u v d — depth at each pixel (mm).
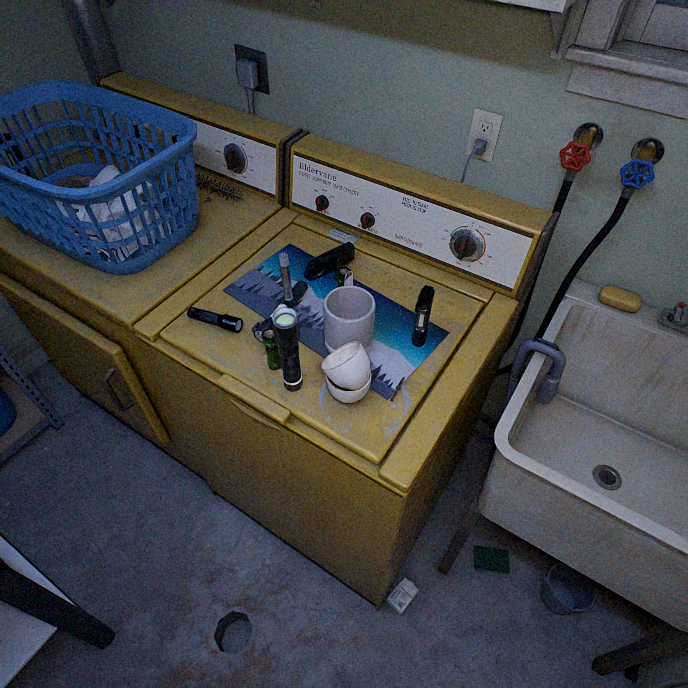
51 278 1174
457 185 1137
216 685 1407
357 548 1190
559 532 1045
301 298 1120
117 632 1493
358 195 1220
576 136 1054
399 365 995
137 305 1110
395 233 1219
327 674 1426
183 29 1474
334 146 1254
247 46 1385
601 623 1515
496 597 1561
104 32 1575
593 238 1132
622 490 1237
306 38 1268
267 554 1644
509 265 1099
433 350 1024
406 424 936
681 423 1257
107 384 1297
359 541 1146
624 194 1026
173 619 1516
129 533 1687
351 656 1455
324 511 1147
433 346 1028
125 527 1700
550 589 1446
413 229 1185
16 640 1273
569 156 1095
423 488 1062
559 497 952
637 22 939
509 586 1583
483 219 1076
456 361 1008
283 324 805
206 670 1431
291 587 1578
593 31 916
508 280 1119
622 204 1042
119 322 1101
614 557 990
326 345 991
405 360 1003
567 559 1109
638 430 1345
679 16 901
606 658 1368
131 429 1954
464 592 1570
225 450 1280
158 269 1190
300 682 1413
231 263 1206
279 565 1621
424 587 1579
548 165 1134
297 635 1490
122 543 1665
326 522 1194
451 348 1029
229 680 1415
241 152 1349
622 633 1497
